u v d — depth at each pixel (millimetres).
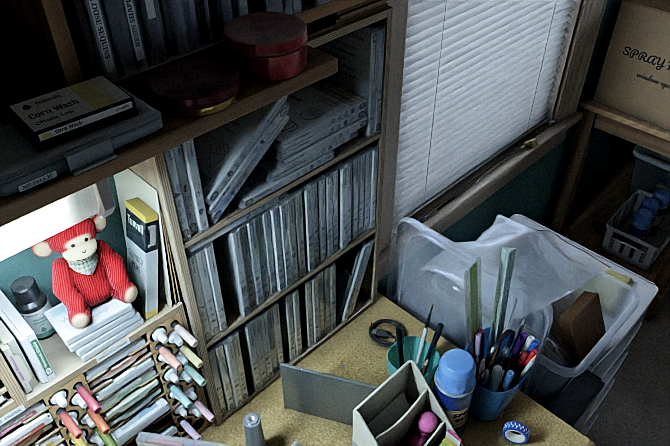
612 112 2012
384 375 1205
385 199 1444
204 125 643
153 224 811
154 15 656
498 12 1472
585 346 1344
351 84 1015
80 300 788
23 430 802
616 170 2856
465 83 1516
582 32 1821
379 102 1021
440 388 1006
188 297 901
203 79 657
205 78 659
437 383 1013
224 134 868
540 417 1134
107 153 574
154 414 967
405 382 1039
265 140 867
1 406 765
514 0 1516
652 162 2473
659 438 1936
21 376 770
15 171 530
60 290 777
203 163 865
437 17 1323
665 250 2390
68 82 621
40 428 821
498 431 1113
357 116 1003
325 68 736
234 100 659
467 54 1480
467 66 1489
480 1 1401
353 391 1052
